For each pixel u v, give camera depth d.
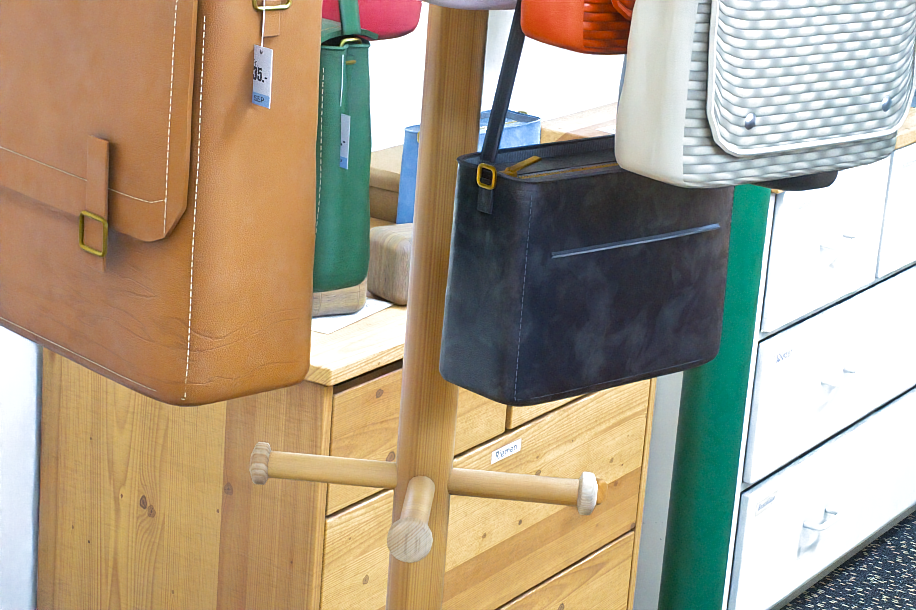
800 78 1.526
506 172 1.647
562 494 1.909
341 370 2.679
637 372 1.737
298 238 1.530
